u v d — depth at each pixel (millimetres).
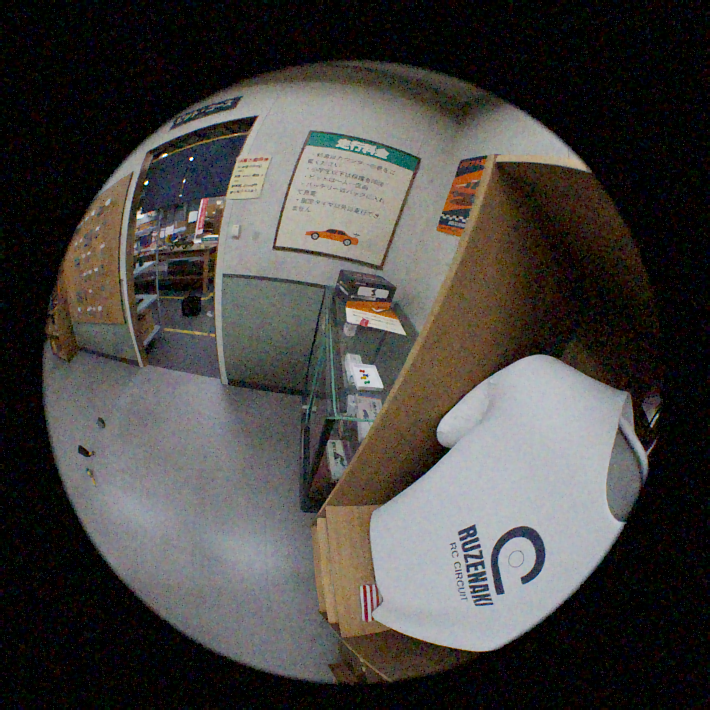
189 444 1105
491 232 165
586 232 76
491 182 121
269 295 1202
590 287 193
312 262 1111
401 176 784
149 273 2370
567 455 120
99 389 871
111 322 918
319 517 797
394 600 306
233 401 1511
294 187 788
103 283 652
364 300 989
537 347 285
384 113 452
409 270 1164
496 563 142
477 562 173
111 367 1109
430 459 483
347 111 441
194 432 1187
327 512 643
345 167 738
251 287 1147
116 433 786
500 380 252
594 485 69
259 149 565
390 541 418
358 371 634
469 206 607
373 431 367
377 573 416
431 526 306
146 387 1226
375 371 644
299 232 974
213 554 643
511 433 209
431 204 907
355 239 1039
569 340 283
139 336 1196
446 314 234
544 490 134
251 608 447
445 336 254
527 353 291
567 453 121
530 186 98
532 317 242
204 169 599
